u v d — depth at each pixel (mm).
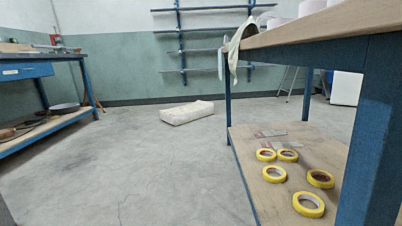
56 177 1303
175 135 1893
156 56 2983
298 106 2638
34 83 2320
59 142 1881
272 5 2768
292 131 1409
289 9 2883
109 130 2130
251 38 472
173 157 1479
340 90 2481
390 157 182
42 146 1811
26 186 1225
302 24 233
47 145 1827
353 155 215
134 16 2792
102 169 1369
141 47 2930
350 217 226
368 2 140
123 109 3004
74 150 1691
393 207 203
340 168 944
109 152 1617
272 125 1545
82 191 1147
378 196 196
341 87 2465
